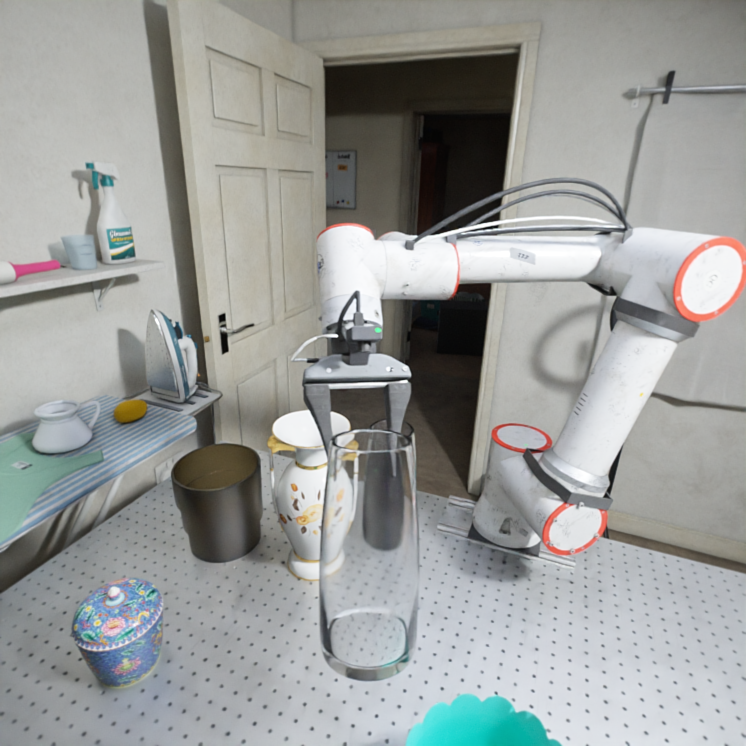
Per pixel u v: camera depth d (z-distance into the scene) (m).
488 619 0.828
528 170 1.939
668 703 0.701
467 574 0.923
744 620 0.842
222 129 1.569
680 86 1.669
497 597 0.873
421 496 1.151
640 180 1.765
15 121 1.179
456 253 0.646
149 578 0.891
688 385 1.903
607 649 0.781
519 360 2.213
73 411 1.152
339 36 2.050
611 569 0.946
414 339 5.042
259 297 1.929
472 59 3.266
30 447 1.173
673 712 0.689
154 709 0.672
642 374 0.720
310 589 0.878
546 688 0.717
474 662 0.752
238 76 1.608
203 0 1.408
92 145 1.368
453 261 0.642
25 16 1.160
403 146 3.614
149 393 1.540
